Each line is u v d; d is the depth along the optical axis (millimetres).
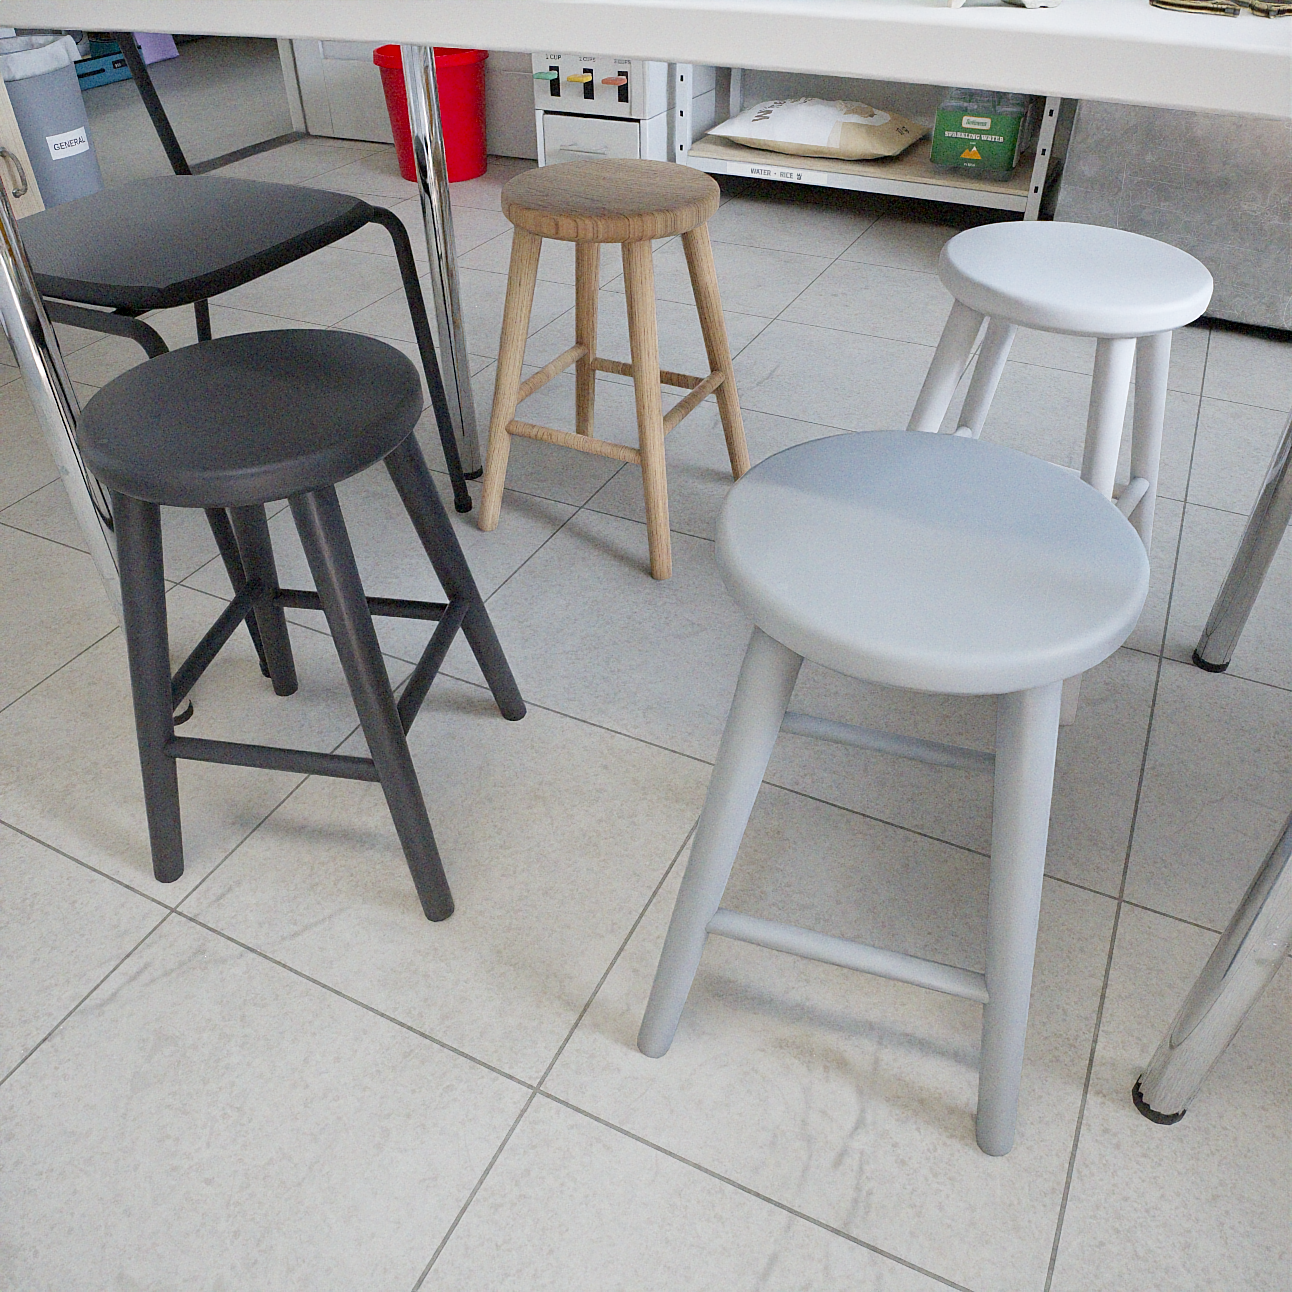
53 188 2358
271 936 954
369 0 509
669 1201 766
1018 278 997
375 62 2749
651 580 1387
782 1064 851
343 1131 810
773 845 1032
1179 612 1318
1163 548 1432
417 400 818
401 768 884
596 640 1289
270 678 1240
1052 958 924
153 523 811
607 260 2373
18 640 1305
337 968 927
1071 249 1069
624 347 1985
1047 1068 843
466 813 1070
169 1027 881
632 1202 766
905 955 741
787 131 2506
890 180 2421
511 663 1257
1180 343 1984
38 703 1210
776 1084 837
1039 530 650
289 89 3369
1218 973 696
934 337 2009
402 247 1297
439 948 943
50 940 951
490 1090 836
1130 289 975
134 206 1225
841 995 900
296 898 988
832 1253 735
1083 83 396
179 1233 749
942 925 955
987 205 2357
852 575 614
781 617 590
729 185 2845
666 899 983
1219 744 1132
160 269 1050
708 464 1628
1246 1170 772
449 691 1218
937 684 561
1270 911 642
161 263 1062
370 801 1085
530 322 2090
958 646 558
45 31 3561
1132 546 631
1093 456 1022
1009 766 623
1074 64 394
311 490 753
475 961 932
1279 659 1243
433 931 957
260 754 908
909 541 643
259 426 776
